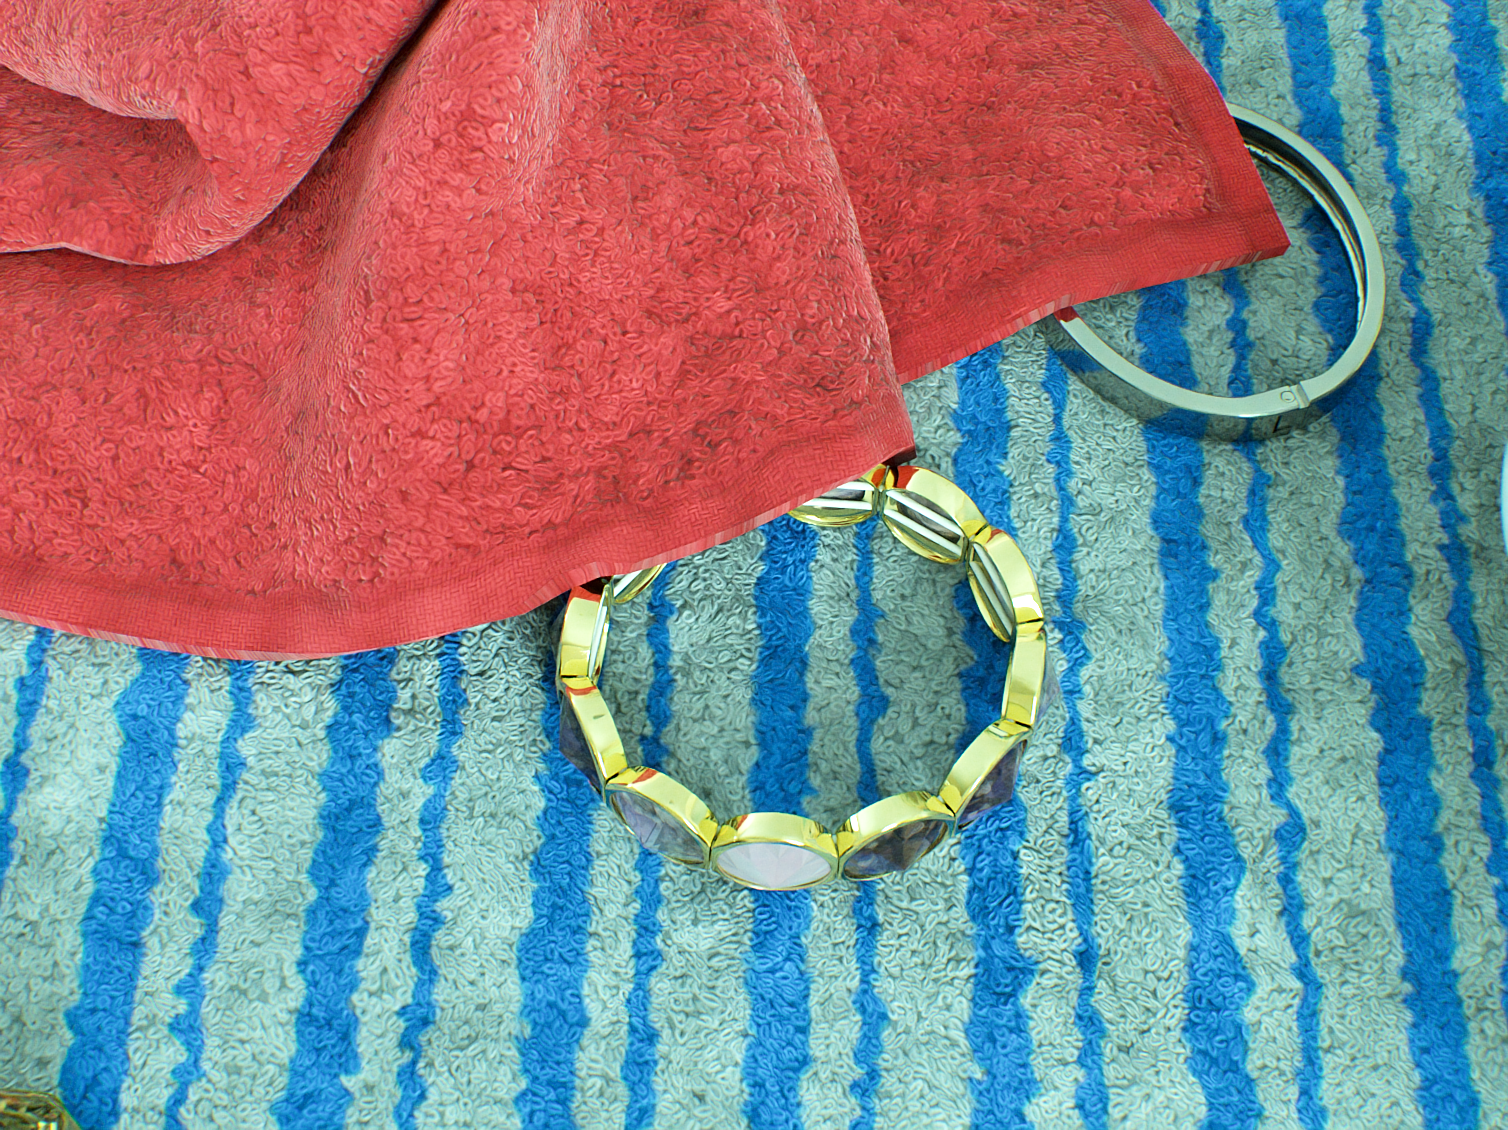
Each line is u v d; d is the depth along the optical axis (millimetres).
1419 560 346
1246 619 340
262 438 339
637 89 349
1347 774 327
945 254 363
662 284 336
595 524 322
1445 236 378
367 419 321
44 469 339
